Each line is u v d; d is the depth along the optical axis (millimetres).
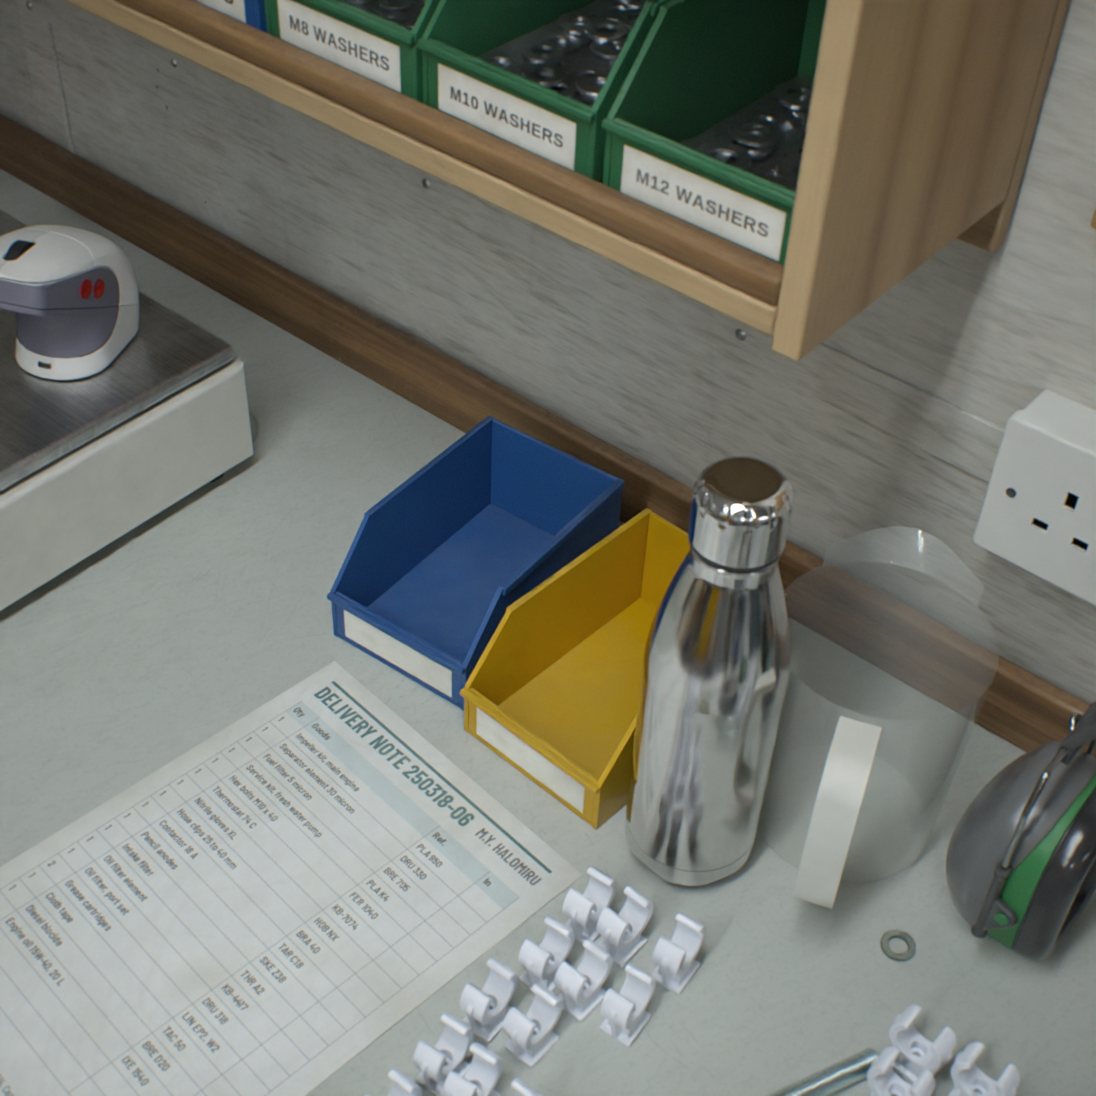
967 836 769
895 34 565
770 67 749
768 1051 762
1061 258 756
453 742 897
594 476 968
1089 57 696
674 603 714
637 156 663
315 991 774
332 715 907
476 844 844
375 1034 758
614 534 922
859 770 720
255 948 791
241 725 898
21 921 796
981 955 807
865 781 719
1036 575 865
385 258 1096
